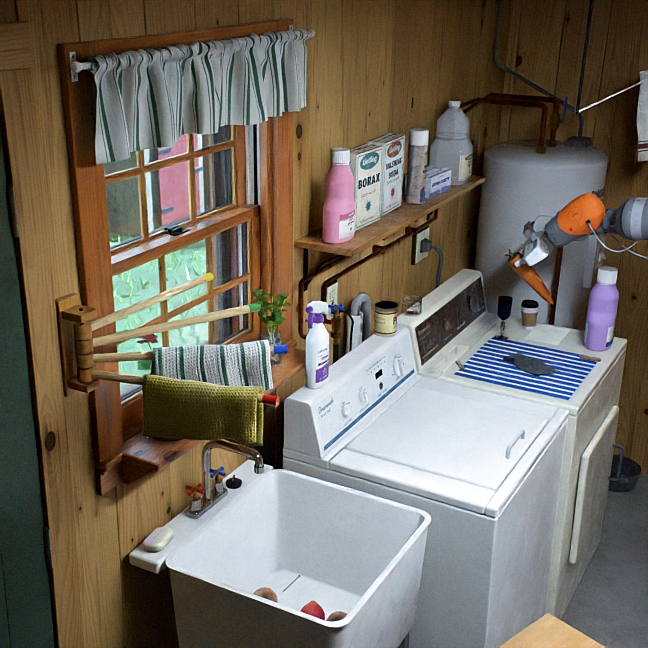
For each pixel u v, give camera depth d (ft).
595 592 12.395
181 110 7.365
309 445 9.235
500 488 8.789
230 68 7.916
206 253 8.620
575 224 10.911
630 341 14.554
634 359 14.614
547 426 9.924
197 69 7.416
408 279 12.519
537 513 9.882
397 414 10.077
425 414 10.089
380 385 10.259
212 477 8.737
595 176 12.642
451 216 13.445
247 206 9.148
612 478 12.274
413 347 11.033
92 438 7.499
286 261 9.488
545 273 12.923
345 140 10.226
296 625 7.463
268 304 9.160
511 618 9.717
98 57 6.471
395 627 8.480
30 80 6.212
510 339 12.065
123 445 7.755
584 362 11.437
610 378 11.635
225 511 8.683
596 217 10.824
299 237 9.754
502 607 9.298
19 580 7.049
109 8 6.787
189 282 7.809
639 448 14.978
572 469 10.689
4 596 6.949
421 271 12.878
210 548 8.516
